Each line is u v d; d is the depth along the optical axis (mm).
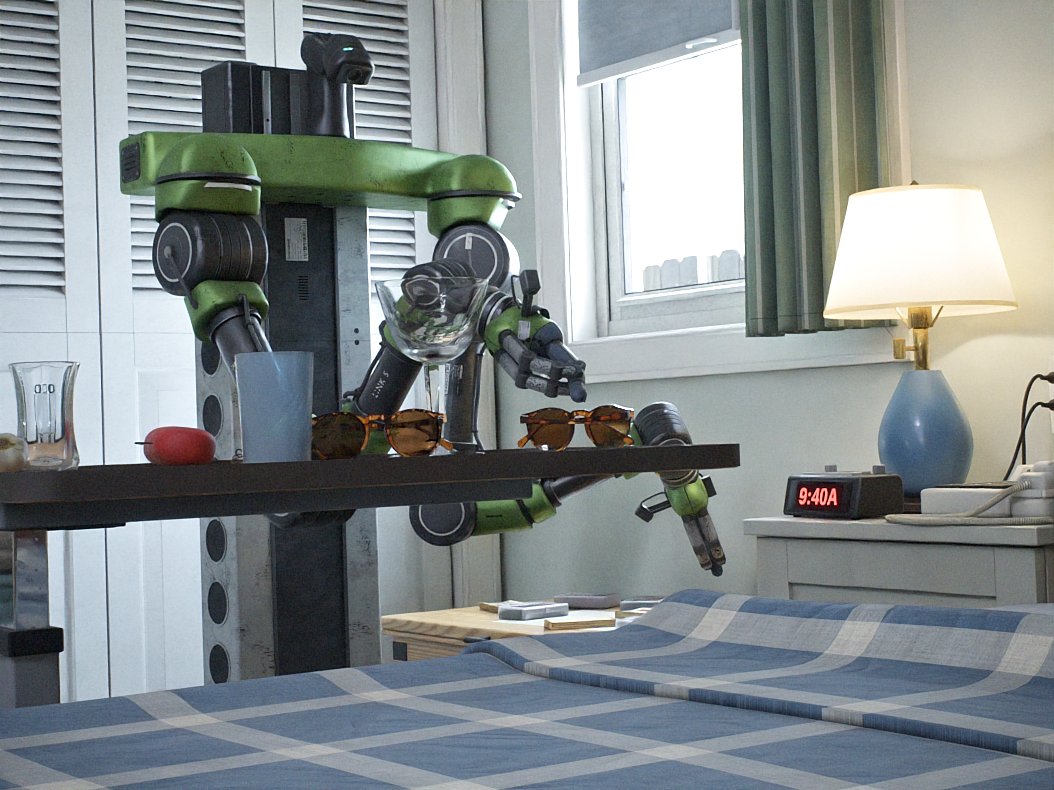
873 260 2486
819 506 2428
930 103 2779
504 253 2647
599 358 3437
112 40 3318
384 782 964
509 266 2650
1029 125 2626
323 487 1551
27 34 3235
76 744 1120
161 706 1236
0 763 1061
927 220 2470
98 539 3255
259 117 2670
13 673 1543
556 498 2660
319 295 2709
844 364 2905
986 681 1198
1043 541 2086
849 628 1346
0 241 3202
